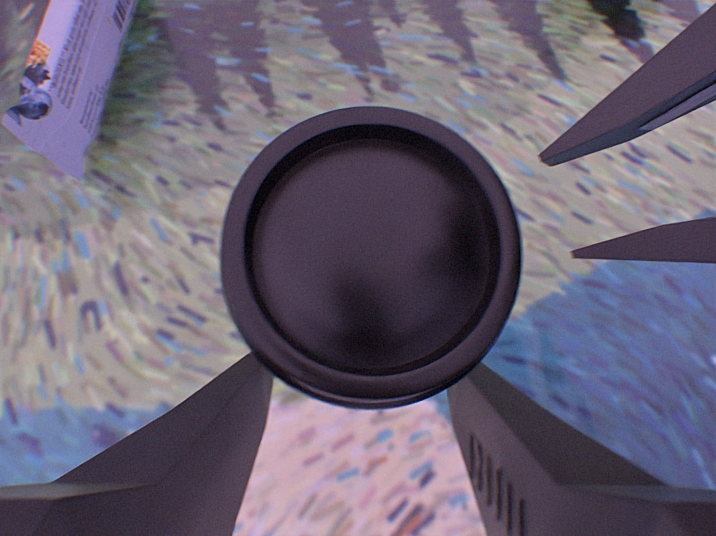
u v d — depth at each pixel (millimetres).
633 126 82
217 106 280
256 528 213
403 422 229
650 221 264
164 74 286
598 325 246
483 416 94
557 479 69
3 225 254
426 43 298
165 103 280
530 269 254
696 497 52
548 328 244
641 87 76
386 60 293
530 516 77
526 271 254
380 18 303
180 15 300
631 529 53
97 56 255
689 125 284
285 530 213
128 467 72
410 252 89
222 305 244
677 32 306
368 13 304
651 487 65
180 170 267
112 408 227
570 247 258
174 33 296
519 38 301
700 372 240
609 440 229
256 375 105
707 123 285
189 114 278
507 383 99
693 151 279
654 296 251
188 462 76
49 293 244
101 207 259
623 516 54
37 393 229
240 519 214
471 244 92
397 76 290
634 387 236
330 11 304
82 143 252
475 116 283
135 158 269
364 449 225
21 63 286
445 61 294
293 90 285
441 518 216
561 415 231
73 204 259
